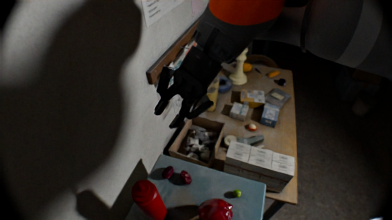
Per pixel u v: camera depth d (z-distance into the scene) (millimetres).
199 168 599
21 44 236
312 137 1947
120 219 617
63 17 292
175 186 557
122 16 434
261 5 286
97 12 360
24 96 259
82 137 397
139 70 557
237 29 306
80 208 422
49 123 312
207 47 324
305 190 1540
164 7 608
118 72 469
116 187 562
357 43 238
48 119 309
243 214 495
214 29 310
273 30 385
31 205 291
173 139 984
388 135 1908
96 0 349
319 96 2430
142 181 387
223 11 299
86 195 437
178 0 693
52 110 314
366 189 1489
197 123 1058
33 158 290
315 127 2046
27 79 258
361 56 249
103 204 511
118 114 505
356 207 1387
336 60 287
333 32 250
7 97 232
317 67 2957
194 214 498
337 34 247
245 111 1092
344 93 2276
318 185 1564
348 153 1780
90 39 362
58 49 300
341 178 1593
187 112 386
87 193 440
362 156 1742
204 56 336
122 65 478
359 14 220
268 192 798
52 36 283
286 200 768
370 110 2066
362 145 1838
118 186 572
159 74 646
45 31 268
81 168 408
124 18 443
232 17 298
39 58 270
